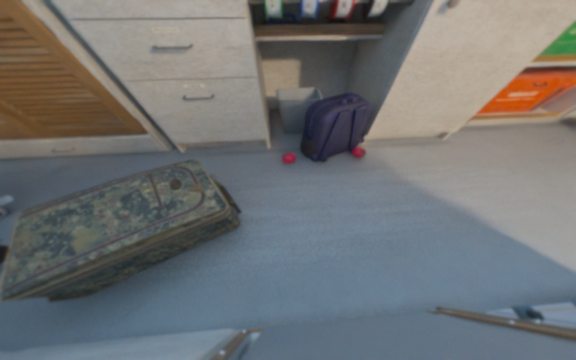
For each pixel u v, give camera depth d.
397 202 0.884
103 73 0.734
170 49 0.632
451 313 0.511
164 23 0.571
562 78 1.059
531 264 0.697
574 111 1.201
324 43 1.097
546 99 1.196
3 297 0.453
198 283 0.652
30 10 0.543
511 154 1.119
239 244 0.746
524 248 0.737
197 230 0.631
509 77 0.829
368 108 0.859
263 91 1.015
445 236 0.770
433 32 0.649
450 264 0.696
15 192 0.919
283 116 1.104
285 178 0.985
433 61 0.739
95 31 0.575
